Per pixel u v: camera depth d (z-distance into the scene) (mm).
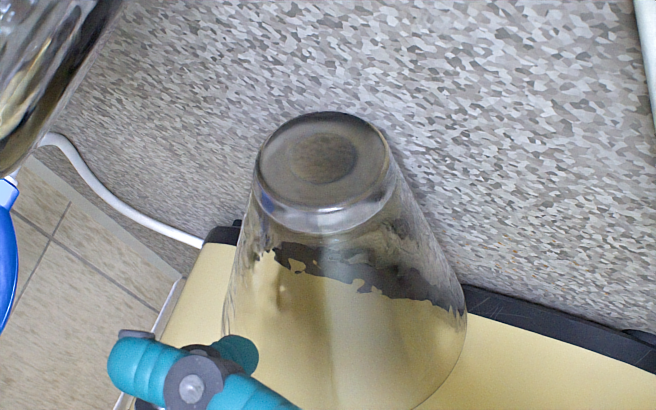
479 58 232
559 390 362
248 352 235
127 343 198
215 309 441
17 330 562
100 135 437
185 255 616
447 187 318
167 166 438
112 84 364
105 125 419
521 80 233
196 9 273
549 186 283
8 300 333
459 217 340
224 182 423
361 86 274
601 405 356
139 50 320
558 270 347
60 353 601
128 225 604
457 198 323
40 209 556
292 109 312
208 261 462
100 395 647
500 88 241
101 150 461
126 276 642
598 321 383
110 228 614
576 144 252
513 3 205
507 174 288
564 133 249
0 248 329
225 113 342
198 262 470
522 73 230
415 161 309
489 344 379
